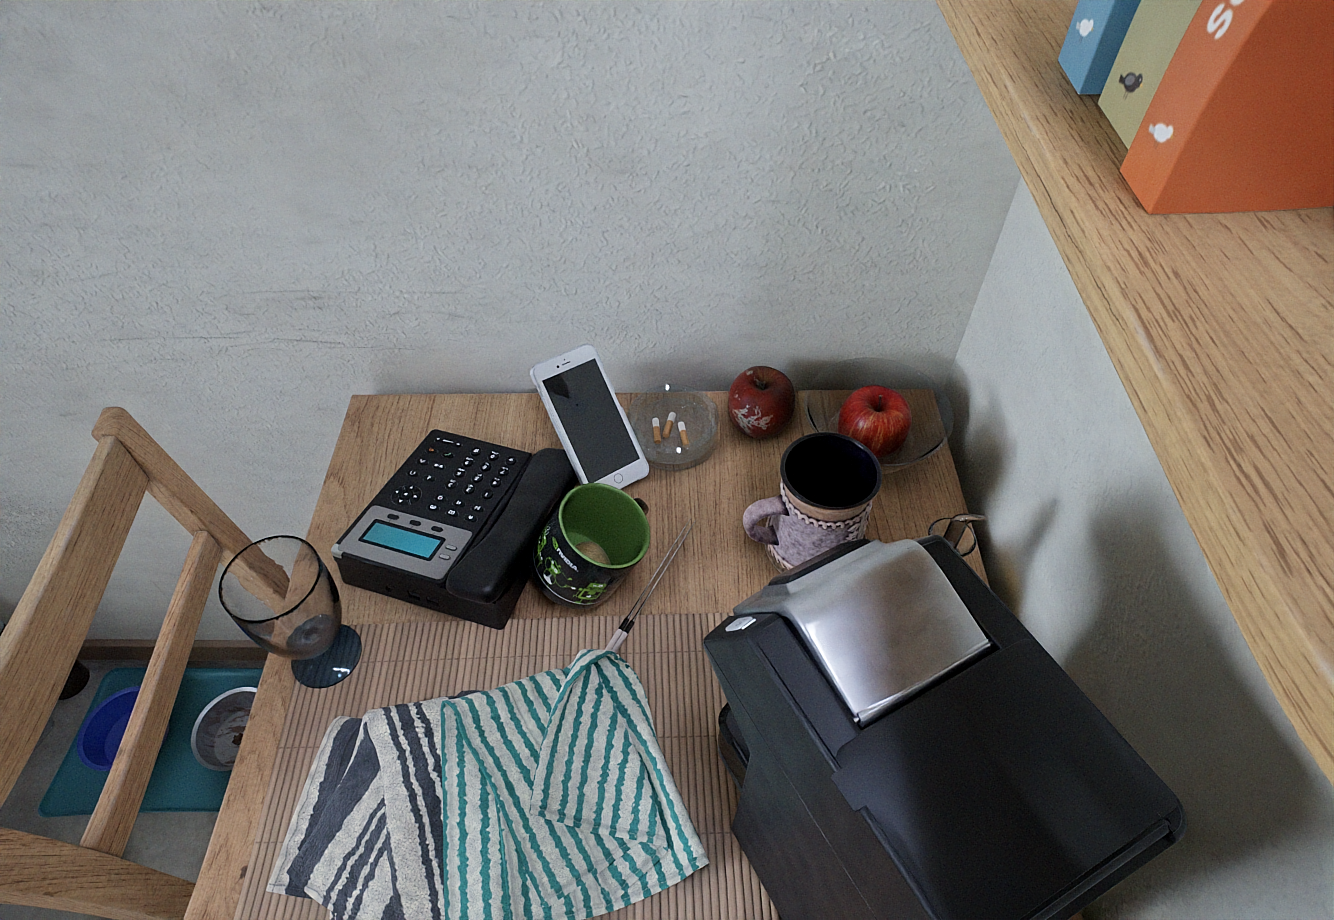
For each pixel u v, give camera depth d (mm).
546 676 733
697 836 667
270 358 990
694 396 997
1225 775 507
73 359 994
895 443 888
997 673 445
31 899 693
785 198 812
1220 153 256
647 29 689
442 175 797
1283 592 186
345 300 919
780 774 500
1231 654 498
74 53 710
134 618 1506
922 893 384
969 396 933
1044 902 377
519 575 806
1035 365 765
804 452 791
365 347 974
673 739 733
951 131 757
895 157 778
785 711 453
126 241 859
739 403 917
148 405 1057
